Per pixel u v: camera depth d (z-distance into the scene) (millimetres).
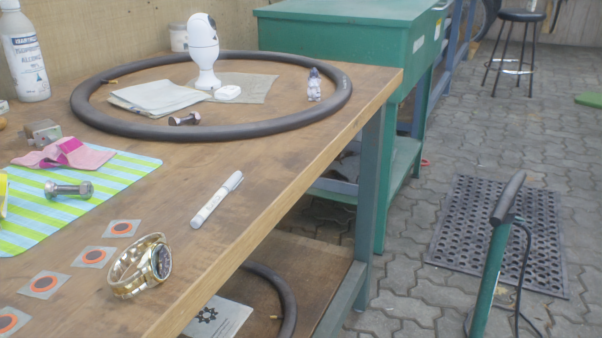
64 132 837
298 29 1540
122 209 604
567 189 2295
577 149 2715
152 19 1388
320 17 1481
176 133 784
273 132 819
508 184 1049
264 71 1198
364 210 1369
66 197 628
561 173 2446
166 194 639
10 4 904
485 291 1160
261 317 1242
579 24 5065
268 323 1223
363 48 1475
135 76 1160
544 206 2131
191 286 473
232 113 922
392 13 1489
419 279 1705
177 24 1374
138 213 596
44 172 693
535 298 1615
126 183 663
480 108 3351
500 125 3051
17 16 916
